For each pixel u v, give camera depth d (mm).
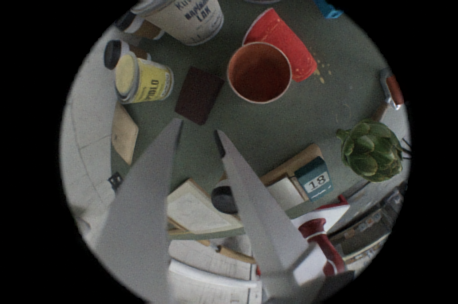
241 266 1391
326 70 137
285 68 110
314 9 77
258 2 93
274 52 100
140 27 83
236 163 60
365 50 81
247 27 128
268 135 217
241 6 105
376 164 70
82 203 249
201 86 170
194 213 346
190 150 262
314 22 95
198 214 353
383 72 75
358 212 1401
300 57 103
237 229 408
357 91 133
